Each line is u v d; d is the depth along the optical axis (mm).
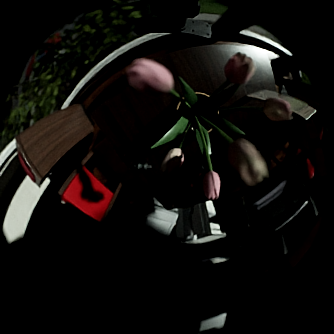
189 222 876
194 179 383
